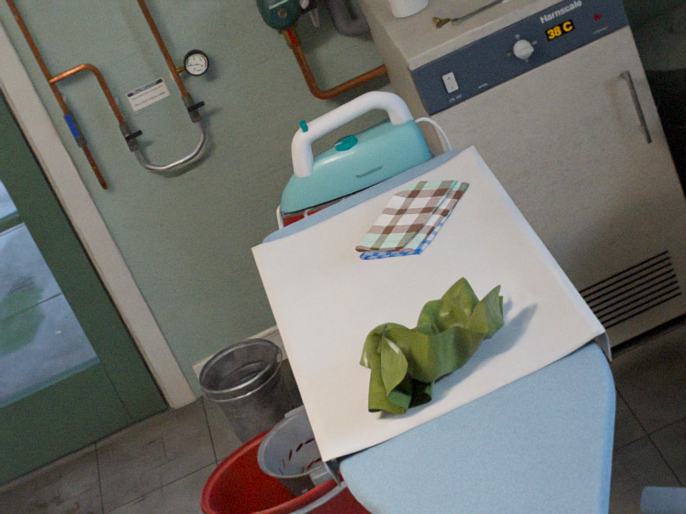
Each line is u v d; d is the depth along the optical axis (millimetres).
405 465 2085
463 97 3293
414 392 2198
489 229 2493
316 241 2680
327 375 2323
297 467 3384
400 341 2189
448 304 2260
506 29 3250
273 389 3801
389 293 2454
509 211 2500
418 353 2177
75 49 3732
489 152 3355
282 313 2506
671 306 3597
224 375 3920
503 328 2257
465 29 3253
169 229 3963
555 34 3274
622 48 3316
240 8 3768
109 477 4016
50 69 3740
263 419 3814
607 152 3408
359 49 3867
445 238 2526
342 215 2721
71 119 3735
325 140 3946
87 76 3764
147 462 4007
